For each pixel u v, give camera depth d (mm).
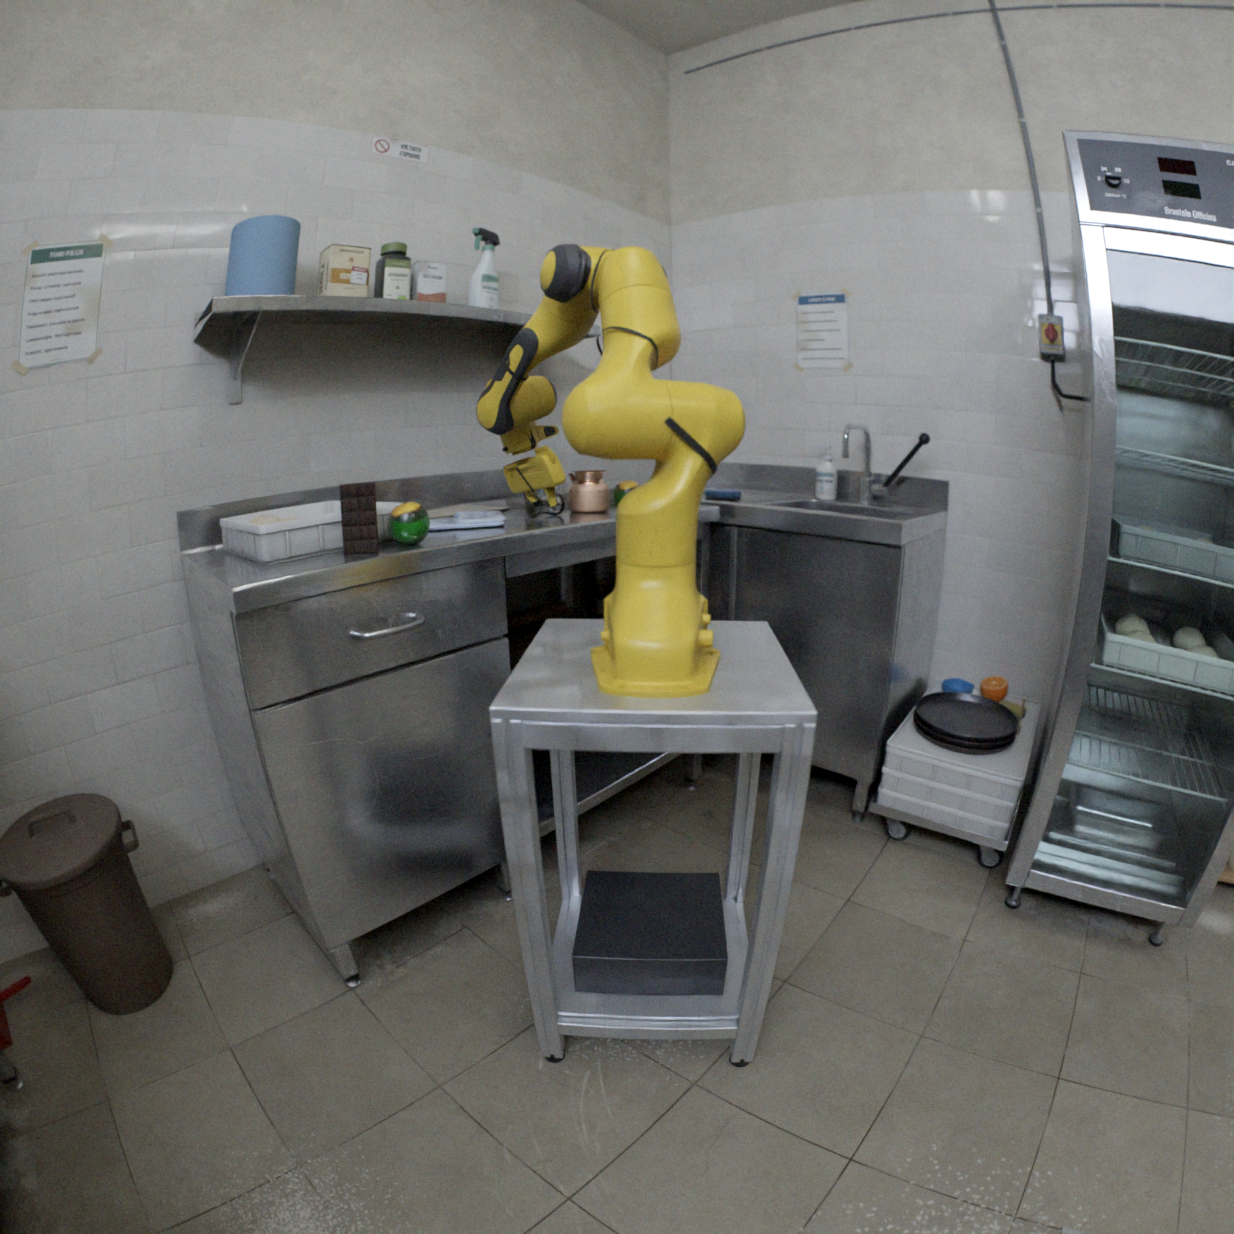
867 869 1480
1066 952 1040
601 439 740
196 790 1238
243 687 813
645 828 1717
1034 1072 756
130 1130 527
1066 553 1581
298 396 1294
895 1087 816
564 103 1619
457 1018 1017
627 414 728
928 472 1839
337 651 918
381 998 1038
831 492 1985
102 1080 596
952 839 1563
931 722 1543
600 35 1610
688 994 944
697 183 2062
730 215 2023
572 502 1470
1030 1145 604
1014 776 1283
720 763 2086
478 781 1206
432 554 1007
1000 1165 587
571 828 1168
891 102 1449
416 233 1405
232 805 1326
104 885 771
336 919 968
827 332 1932
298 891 960
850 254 1783
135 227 801
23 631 825
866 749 1593
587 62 1619
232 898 1243
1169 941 949
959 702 1663
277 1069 794
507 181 1571
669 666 760
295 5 801
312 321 1239
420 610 1034
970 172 1391
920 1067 848
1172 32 656
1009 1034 867
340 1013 975
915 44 1278
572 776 1136
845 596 1545
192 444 1103
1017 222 1360
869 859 1521
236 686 858
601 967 930
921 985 1058
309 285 1220
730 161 1938
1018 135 1220
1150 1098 583
